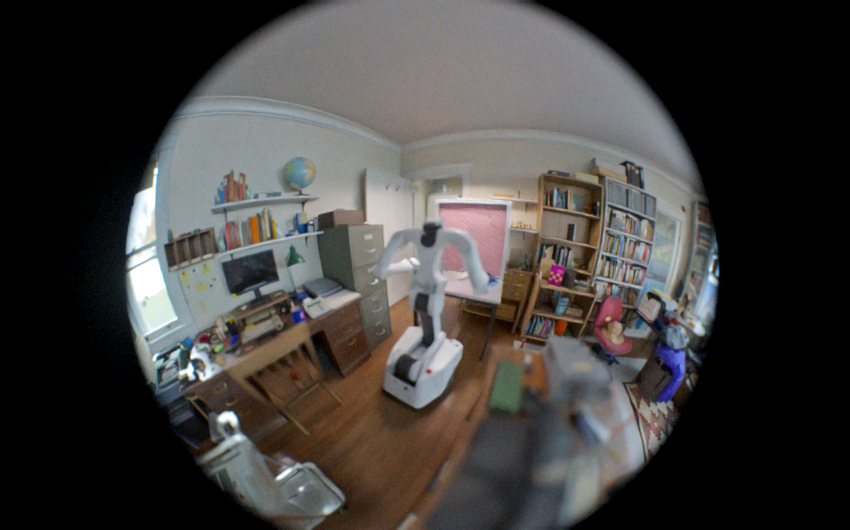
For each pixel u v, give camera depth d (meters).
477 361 1.442
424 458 0.591
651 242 0.576
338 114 1.047
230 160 0.474
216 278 0.607
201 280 0.476
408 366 0.935
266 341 0.625
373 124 1.397
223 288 0.673
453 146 1.850
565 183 1.240
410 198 2.514
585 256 1.374
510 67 0.405
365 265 1.364
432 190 4.486
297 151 0.990
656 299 0.476
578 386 0.134
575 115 0.594
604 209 0.945
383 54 0.394
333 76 0.502
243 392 0.408
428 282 0.992
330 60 0.330
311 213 1.355
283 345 0.510
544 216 1.556
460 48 0.336
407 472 0.489
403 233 1.031
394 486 0.385
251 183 0.731
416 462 0.562
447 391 1.081
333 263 1.395
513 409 0.316
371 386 1.162
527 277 1.540
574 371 0.291
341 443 0.621
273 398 0.508
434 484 0.382
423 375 0.943
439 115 1.267
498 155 1.610
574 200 1.215
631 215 0.719
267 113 0.526
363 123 1.338
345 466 0.462
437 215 1.759
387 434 0.756
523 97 0.695
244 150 0.545
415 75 0.648
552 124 0.912
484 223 1.565
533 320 1.428
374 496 0.298
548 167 1.335
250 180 0.713
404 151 2.207
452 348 1.187
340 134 1.307
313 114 0.889
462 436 0.734
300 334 0.608
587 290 1.070
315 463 0.411
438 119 1.353
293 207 1.166
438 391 0.997
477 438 0.263
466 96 0.886
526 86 0.546
